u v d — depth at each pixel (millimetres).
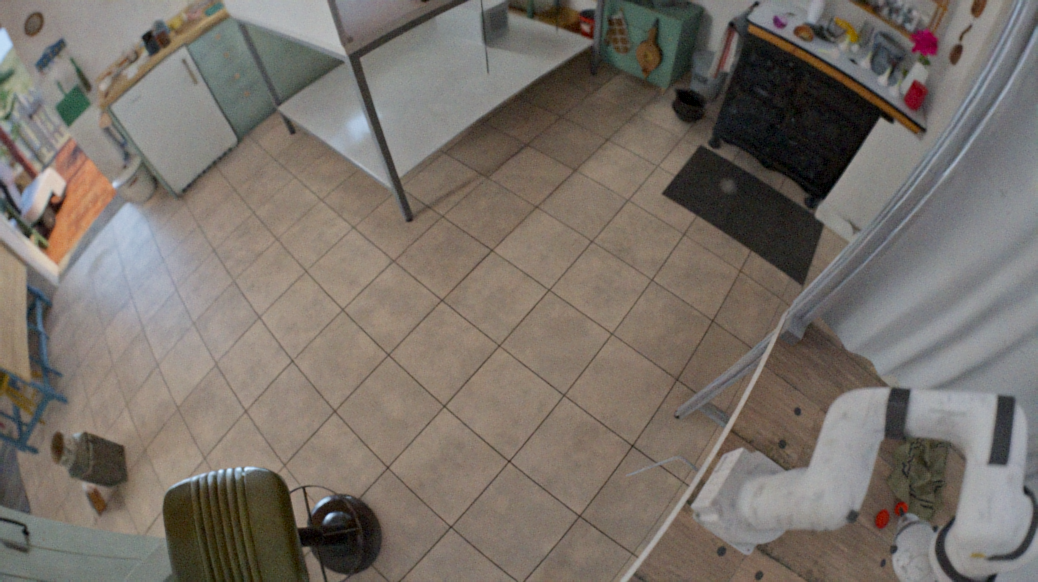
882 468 550
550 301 1637
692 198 1879
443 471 1330
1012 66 166
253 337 1587
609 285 1664
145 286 1744
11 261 1283
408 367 1518
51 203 2126
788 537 520
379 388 1479
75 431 1305
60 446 962
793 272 1665
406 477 1319
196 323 1625
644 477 1297
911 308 503
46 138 2612
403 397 1462
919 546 309
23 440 1079
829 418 391
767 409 634
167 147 1782
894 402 323
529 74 2030
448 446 1373
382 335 1584
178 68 1573
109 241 1943
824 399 632
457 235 1805
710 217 1821
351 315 1630
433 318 1614
